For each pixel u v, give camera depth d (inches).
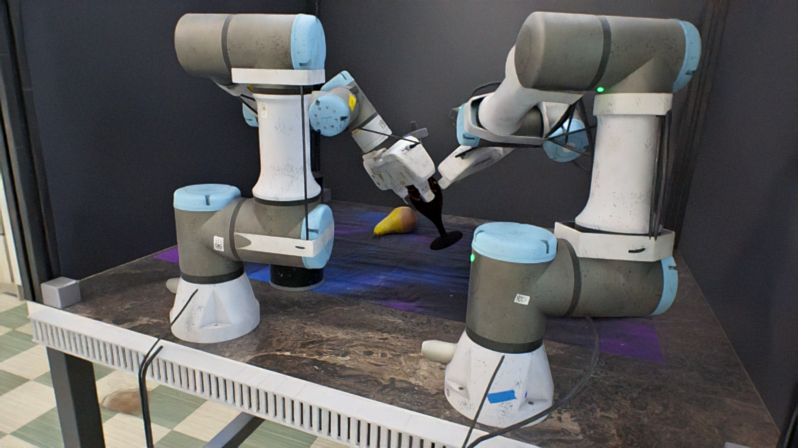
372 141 34.24
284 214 24.50
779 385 21.80
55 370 32.37
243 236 25.30
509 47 49.11
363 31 54.39
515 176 52.05
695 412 22.36
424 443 20.49
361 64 55.43
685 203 45.24
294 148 24.07
